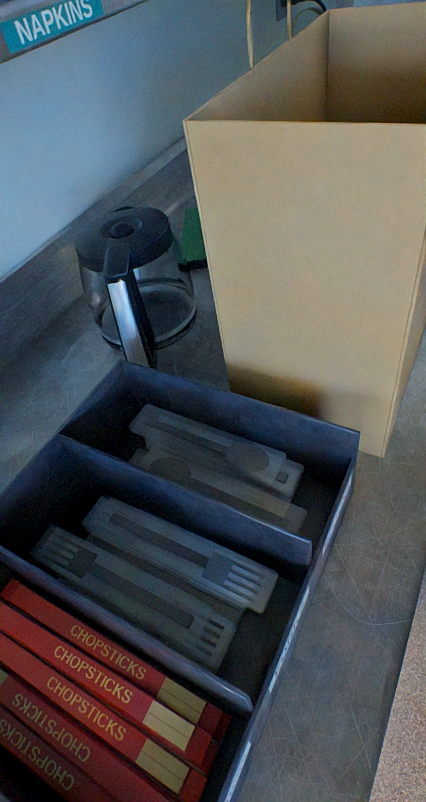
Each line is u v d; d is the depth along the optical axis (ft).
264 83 1.412
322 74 1.812
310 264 1.226
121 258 1.839
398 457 1.641
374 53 1.741
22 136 2.181
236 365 1.667
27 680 1.226
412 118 1.828
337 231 1.125
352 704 1.181
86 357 2.260
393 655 1.241
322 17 1.676
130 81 2.684
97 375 2.160
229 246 1.310
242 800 1.088
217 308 1.509
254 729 1.043
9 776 1.030
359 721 1.156
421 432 1.697
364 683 1.208
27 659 1.261
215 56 3.334
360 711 1.169
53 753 1.110
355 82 1.834
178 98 3.096
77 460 1.572
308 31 1.600
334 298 1.266
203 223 1.298
